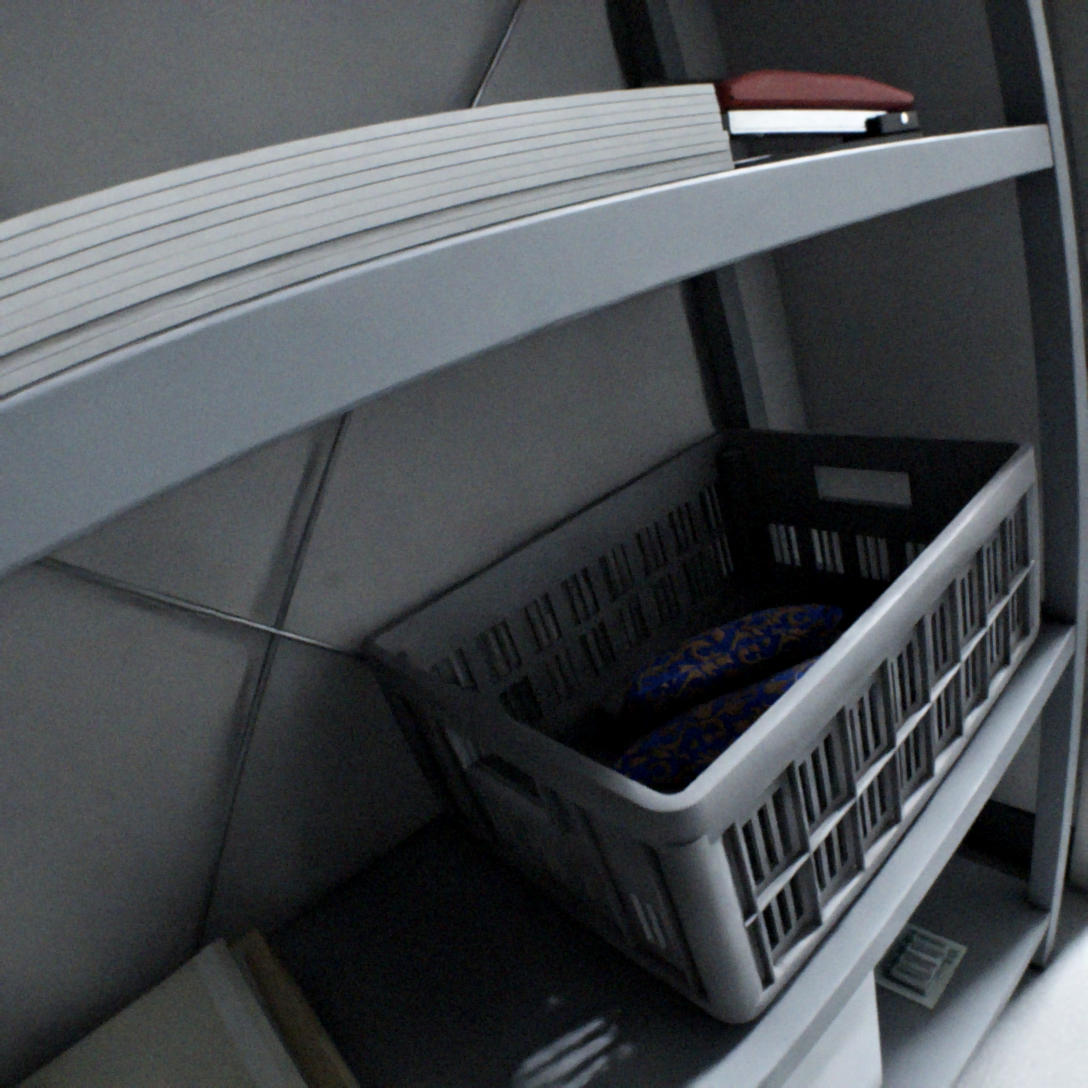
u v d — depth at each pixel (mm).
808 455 635
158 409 126
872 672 356
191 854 461
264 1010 354
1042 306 465
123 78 360
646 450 689
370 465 515
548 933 443
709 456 685
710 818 285
